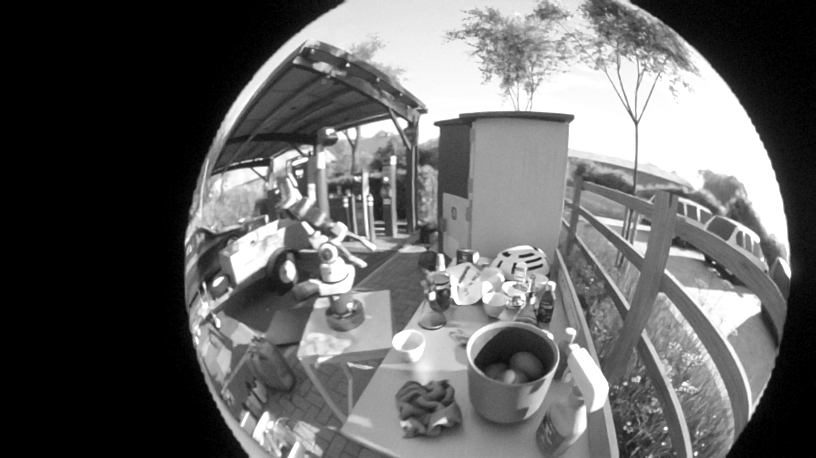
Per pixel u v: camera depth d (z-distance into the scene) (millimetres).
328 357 618
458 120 1913
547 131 960
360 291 2410
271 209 4689
